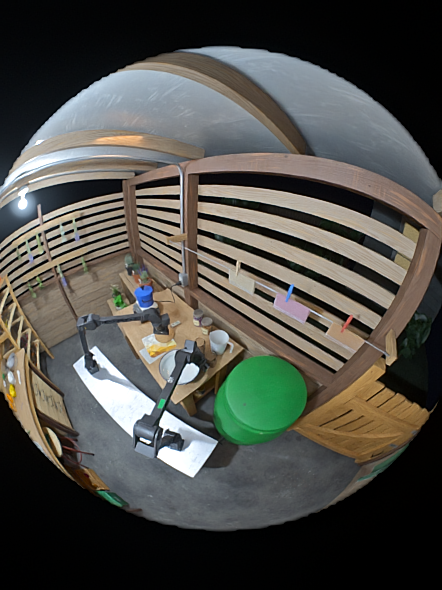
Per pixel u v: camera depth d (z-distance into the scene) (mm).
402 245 340
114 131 394
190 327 1253
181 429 734
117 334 2076
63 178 906
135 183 1405
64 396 1060
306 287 728
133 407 795
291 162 463
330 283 3757
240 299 2981
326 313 693
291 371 734
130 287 1733
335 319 666
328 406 734
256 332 1023
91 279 1860
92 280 1877
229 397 625
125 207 1746
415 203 195
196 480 728
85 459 507
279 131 321
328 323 700
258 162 550
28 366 632
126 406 787
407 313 332
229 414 597
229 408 594
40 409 439
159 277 1978
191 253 1188
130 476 590
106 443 831
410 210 226
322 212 543
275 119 277
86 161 699
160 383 845
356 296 3330
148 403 844
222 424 683
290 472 757
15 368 411
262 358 806
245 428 539
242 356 1341
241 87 160
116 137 424
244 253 921
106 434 922
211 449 642
